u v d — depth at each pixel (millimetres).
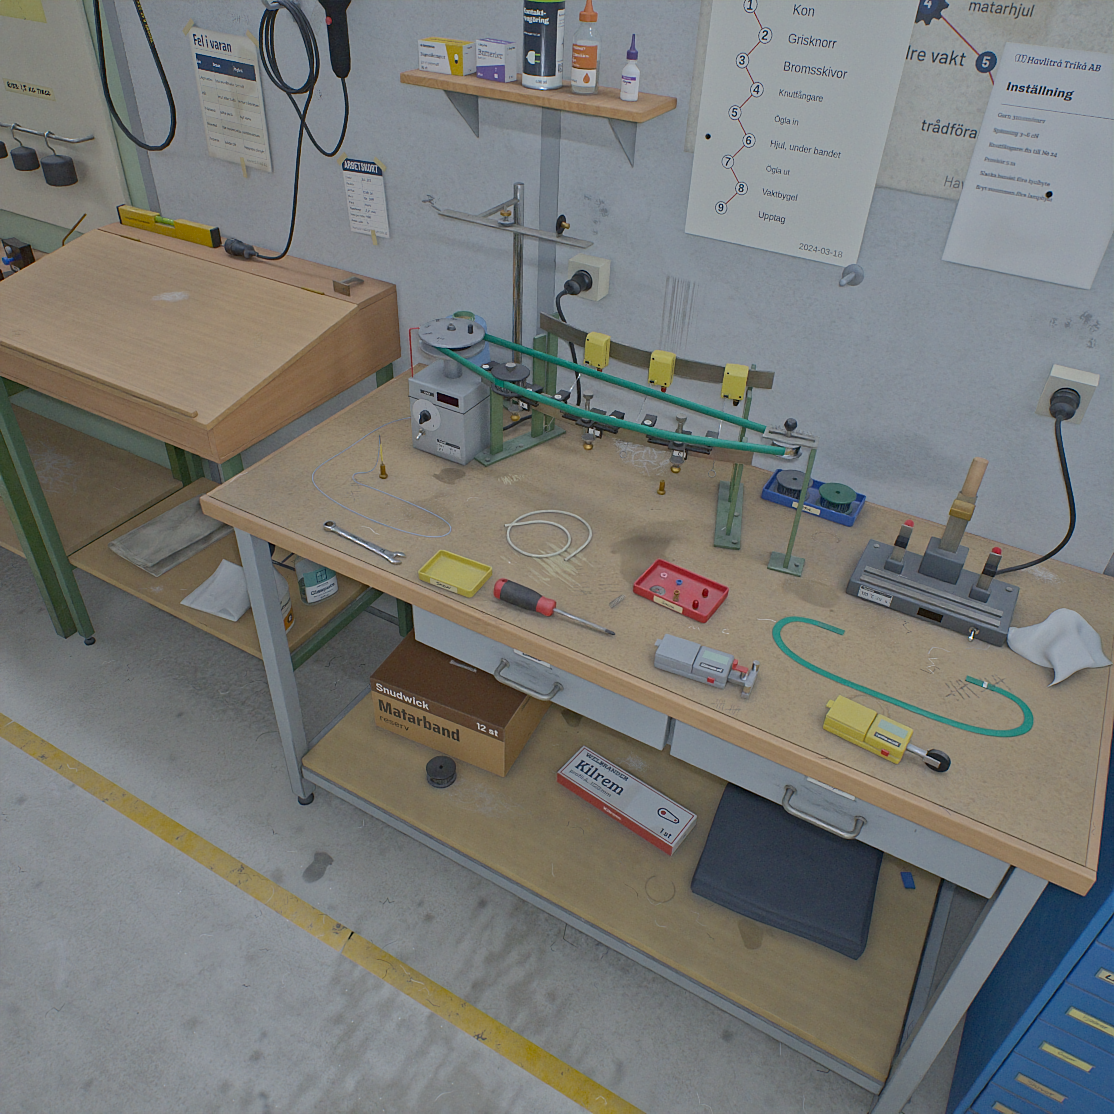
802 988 1679
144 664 2506
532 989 1832
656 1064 1727
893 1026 1630
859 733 1204
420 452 1764
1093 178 1258
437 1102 1661
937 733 1240
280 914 1939
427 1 1622
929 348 1496
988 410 1500
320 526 1563
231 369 1755
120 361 1795
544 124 1629
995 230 1351
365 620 2679
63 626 2550
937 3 1245
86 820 2106
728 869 1804
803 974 1700
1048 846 1103
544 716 2182
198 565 2381
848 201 1433
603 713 1420
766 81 1402
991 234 1356
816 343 1588
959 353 1477
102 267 2061
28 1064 1688
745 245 1552
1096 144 1236
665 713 1295
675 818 1926
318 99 1847
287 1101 1654
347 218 1971
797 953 1732
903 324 1497
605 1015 1796
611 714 1411
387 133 1807
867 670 1332
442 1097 1668
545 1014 1793
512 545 1532
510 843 1901
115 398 1772
